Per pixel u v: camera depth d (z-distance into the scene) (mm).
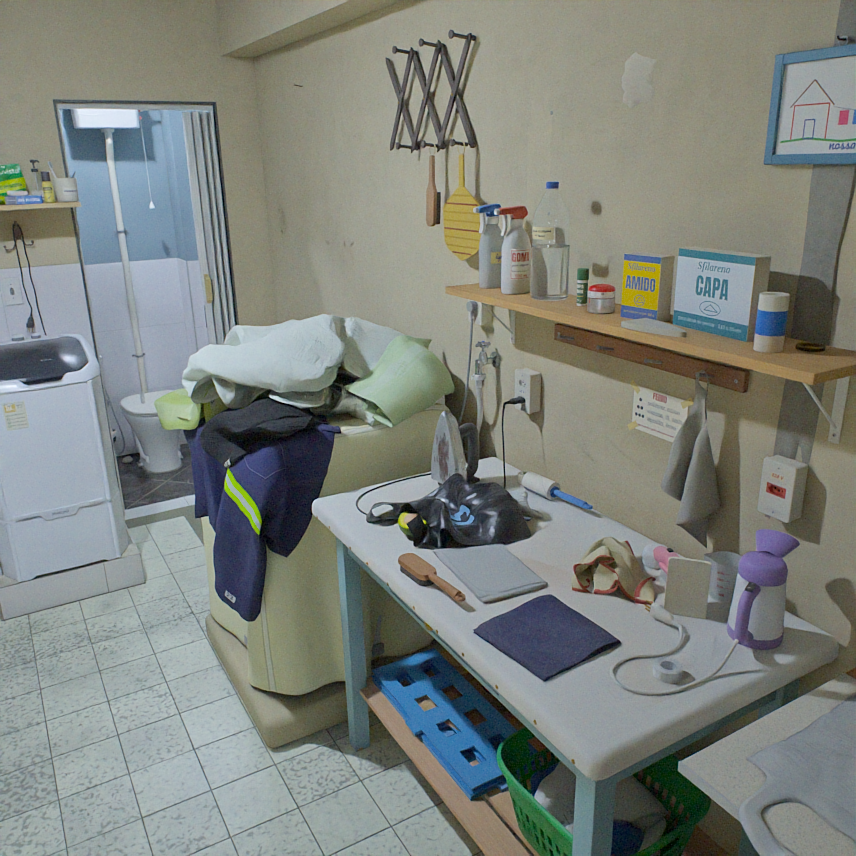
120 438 4925
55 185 3338
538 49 1993
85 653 2952
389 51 2642
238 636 2774
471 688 2298
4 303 3504
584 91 1877
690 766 1267
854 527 1474
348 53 2905
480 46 2200
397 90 2603
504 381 2402
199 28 3605
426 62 2455
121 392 4851
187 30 3582
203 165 3761
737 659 1465
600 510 2115
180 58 3599
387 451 2433
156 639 3028
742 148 1533
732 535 1732
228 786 2305
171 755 2432
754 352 1408
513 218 2015
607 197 1876
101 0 3381
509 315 2316
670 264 1645
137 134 4509
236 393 2351
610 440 2028
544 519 2049
